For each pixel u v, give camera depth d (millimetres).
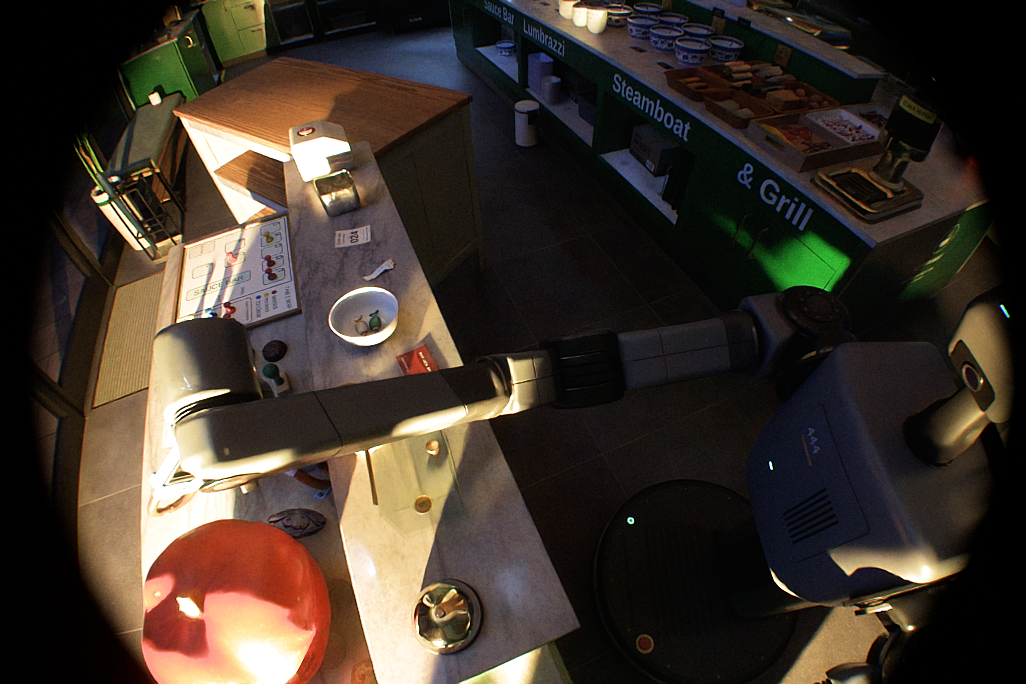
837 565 461
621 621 1095
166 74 2980
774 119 1490
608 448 1670
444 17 4848
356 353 722
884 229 1196
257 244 1114
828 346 538
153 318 2131
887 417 431
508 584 510
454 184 1751
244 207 2159
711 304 2032
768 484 611
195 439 301
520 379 506
